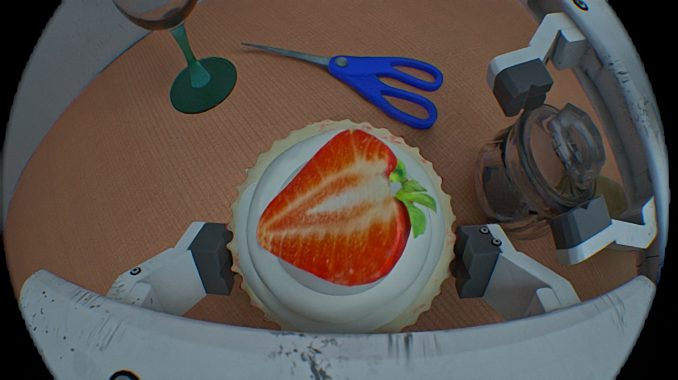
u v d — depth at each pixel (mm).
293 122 253
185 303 81
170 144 244
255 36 288
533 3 91
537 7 91
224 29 293
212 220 224
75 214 217
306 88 265
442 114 263
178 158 239
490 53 298
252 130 250
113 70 276
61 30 161
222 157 241
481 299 211
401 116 249
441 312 208
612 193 215
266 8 305
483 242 81
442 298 211
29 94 169
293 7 306
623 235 53
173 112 255
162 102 258
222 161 240
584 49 69
